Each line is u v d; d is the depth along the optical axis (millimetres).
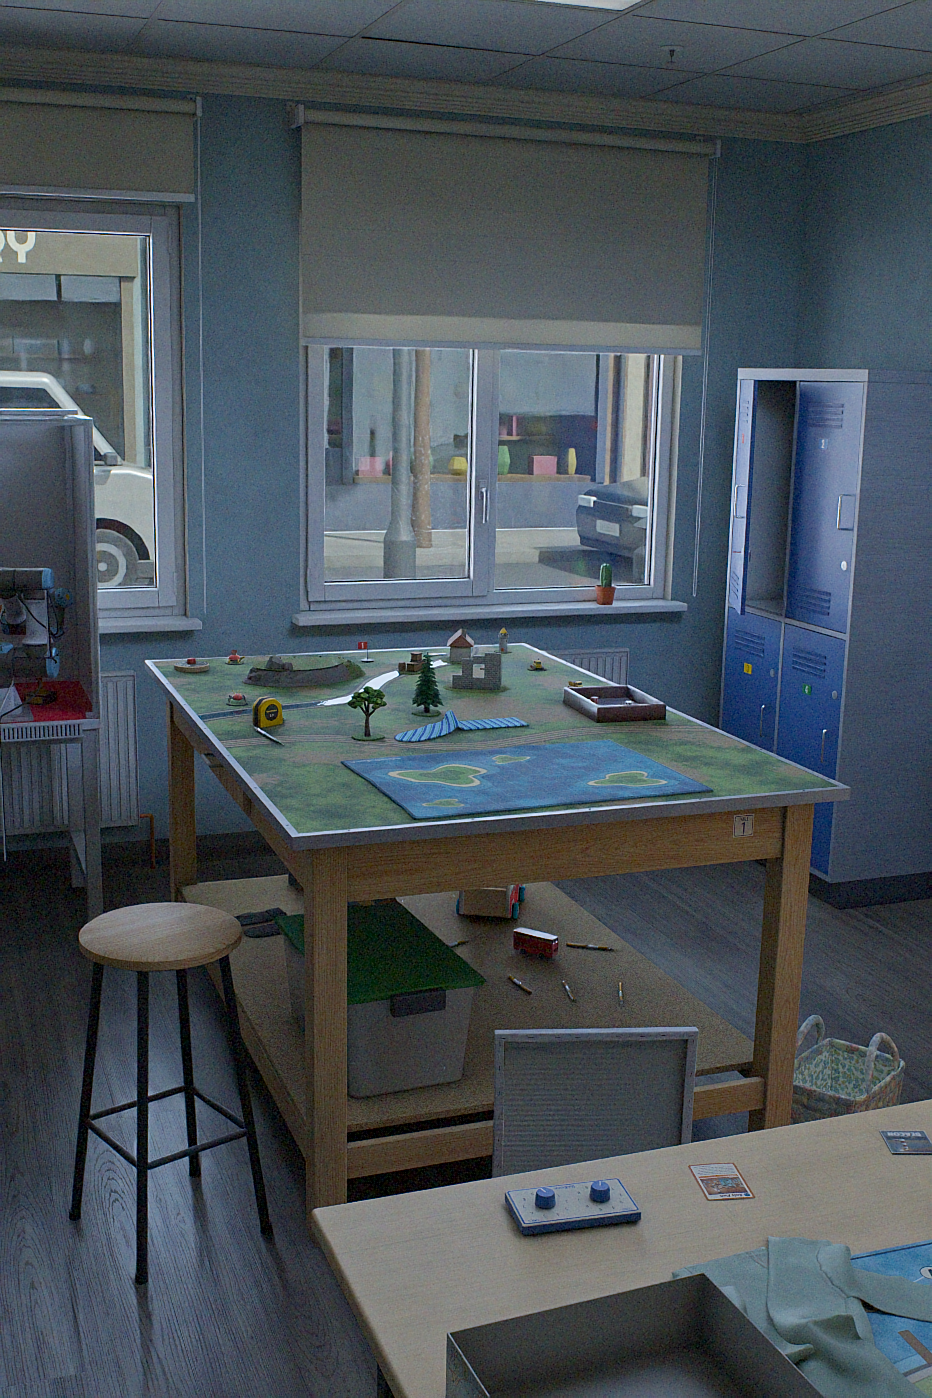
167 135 4803
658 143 5345
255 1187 3072
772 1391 1439
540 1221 1768
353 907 3644
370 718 3769
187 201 4862
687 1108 2964
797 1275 1678
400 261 5152
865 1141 2002
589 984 3841
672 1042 2954
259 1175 3067
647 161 5393
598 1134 2985
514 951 4055
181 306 5088
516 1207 1798
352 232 5076
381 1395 1825
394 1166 3080
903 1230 1788
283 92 4986
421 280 5192
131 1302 2849
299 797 3051
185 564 5284
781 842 3245
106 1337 2741
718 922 4951
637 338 5516
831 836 5030
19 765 5124
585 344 5451
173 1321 2794
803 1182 1895
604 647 5858
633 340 5513
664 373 5763
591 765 3341
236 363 5140
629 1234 1773
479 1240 1755
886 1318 1612
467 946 4084
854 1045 3670
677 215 5474
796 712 5192
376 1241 1748
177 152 4824
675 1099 2981
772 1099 3372
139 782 5330
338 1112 2997
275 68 4914
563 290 5378
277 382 5203
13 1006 4179
